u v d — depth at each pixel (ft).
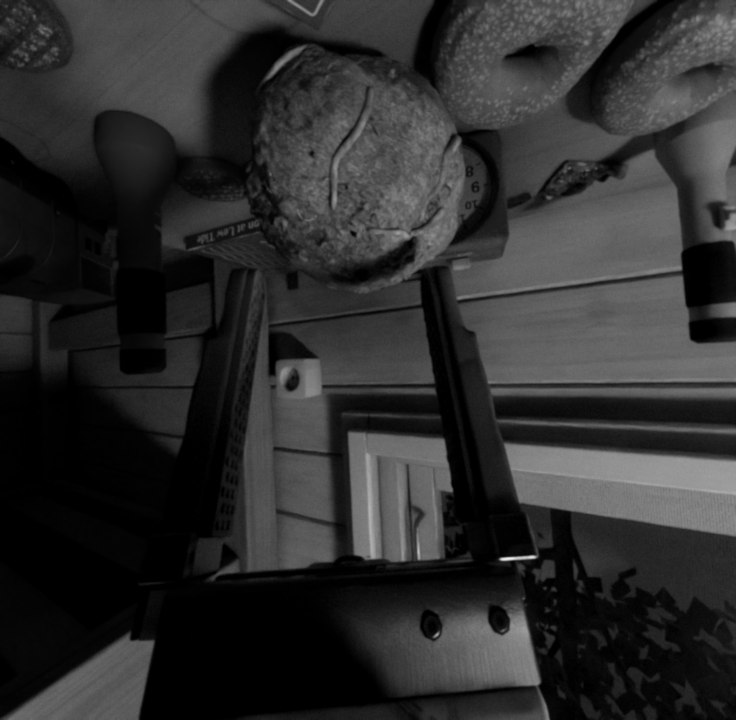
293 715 0.207
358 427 1.612
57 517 2.529
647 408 1.136
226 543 1.816
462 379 0.365
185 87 0.616
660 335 1.120
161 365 0.706
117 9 0.477
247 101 0.657
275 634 0.226
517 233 1.342
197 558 0.275
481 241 0.762
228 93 0.635
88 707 1.169
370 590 0.240
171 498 0.295
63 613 1.513
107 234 2.648
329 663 0.220
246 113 0.688
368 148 0.422
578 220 1.239
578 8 0.428
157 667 0.215
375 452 1.494
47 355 3.208
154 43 0.530
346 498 1.643
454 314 0.413
